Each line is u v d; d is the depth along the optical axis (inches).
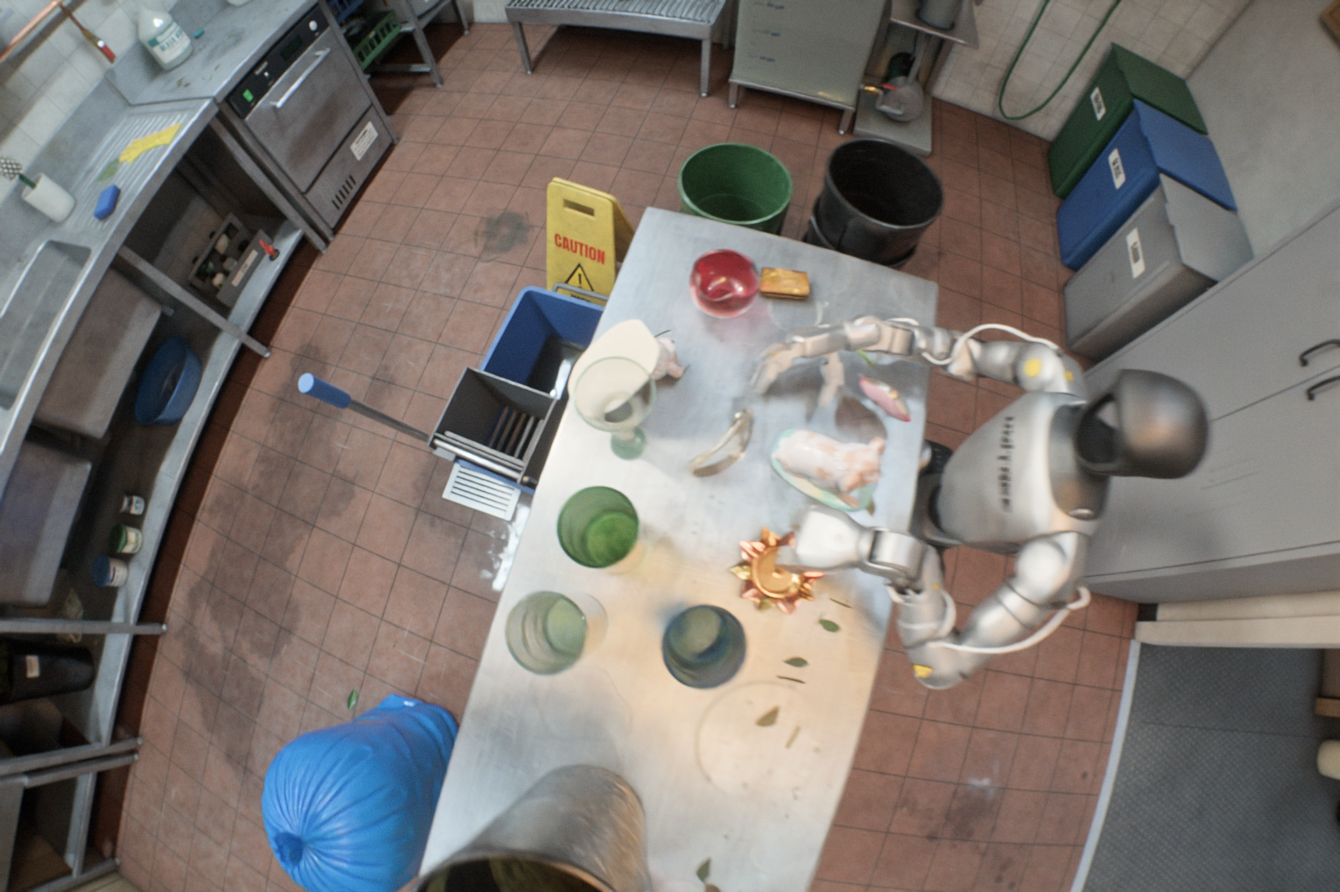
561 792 22.26
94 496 59.21
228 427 70.62
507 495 66.94
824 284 37.25
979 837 51.72
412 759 45.66
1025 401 24.87
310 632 61.24
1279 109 41.40
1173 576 42.40
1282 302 32.63
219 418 71.15
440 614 62.37
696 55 93.95
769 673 29.34
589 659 29.74
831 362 31.58
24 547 37.10
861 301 36.80
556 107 89.30
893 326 30.27
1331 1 30.44
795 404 34.43
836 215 38.12
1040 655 58.98
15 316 40.45
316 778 35.88
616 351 31.16
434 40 99.60
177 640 59.93
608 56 94.28
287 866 30.47
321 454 69.05
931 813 53.35
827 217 39.59
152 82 50.81
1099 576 54.28
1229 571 35.43
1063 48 68.63
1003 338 73.34
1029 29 68.55
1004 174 84.29
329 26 60.80
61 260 45.00
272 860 50.36
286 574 63.64
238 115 52.91
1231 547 35.01
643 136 86.11
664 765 27.73
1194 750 52.14
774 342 35.82
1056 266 77.80
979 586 62.30
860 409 34.27
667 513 32.39
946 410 69.85
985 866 50.26
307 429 70.28
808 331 30.73
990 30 72.23
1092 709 56.00
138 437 62.24
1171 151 51.91
